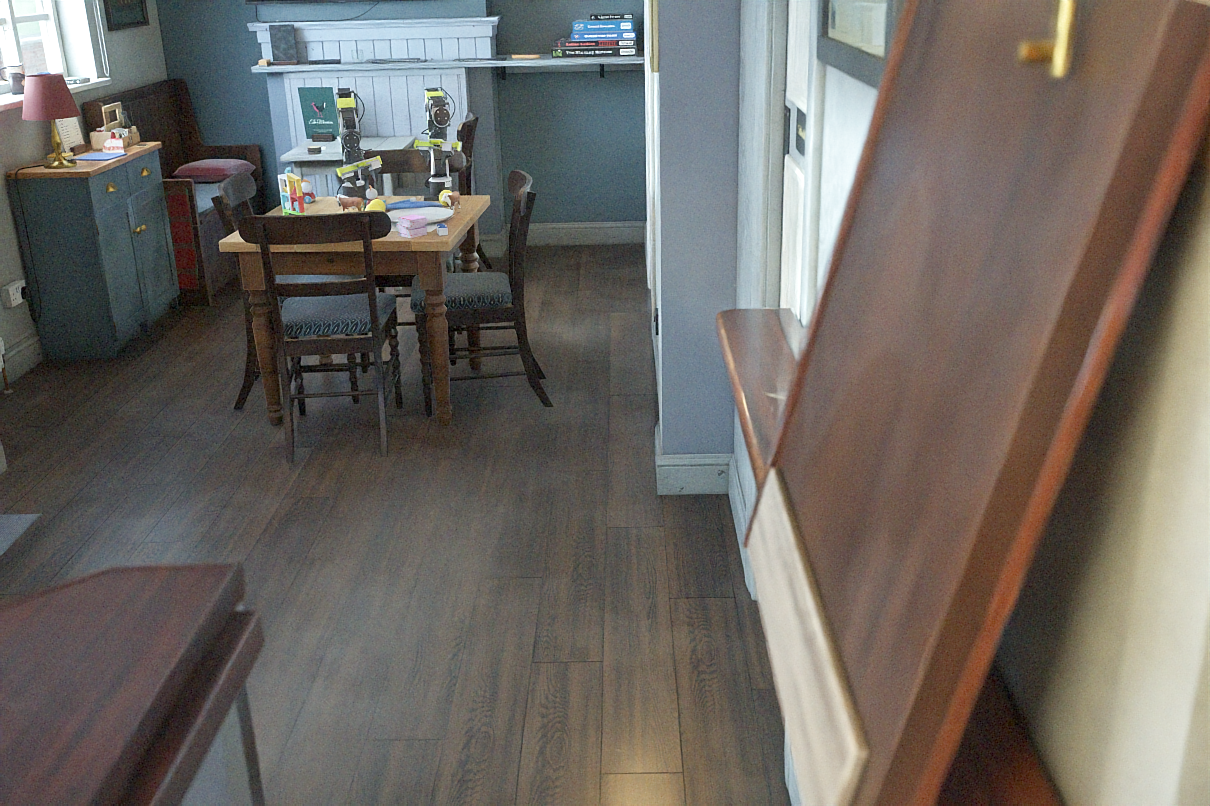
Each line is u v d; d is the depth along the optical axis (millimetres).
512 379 5153
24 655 1175
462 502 3999
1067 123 711
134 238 5748
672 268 3757
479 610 3334
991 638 746
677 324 3823
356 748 2763
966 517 735
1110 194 646
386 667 3076
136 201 5780
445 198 4736
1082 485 924
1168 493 777
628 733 2791
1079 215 667
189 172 6950
